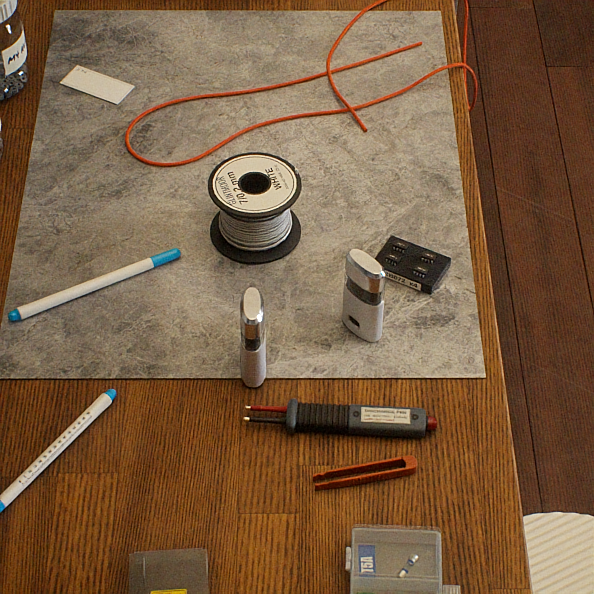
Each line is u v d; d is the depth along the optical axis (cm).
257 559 94.7
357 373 105.1
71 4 134.7
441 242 114.2
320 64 128.9
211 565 94.4
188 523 96.5
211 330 107.8
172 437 101.3
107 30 131.9
